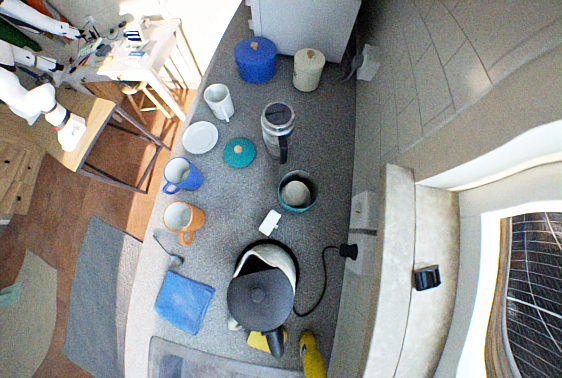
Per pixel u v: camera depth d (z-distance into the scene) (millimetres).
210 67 704
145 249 516
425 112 289
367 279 394
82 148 847
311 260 516
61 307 1158
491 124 163
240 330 463
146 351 433
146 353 431
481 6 135
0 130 1058
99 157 1567
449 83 231
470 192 274
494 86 148
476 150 188
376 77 526
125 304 1233
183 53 1243
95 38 1003
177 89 1773
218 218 545
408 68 351
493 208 220
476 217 253
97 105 923
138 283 489
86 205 1440
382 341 240
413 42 329
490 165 190
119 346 1127
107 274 1290
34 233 1332
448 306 251
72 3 770
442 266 270
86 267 1293
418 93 313
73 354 1042
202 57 1380
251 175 582
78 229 1379
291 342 456
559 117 89
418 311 251
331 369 432
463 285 245
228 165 591
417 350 232
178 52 1346
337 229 540
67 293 1208
